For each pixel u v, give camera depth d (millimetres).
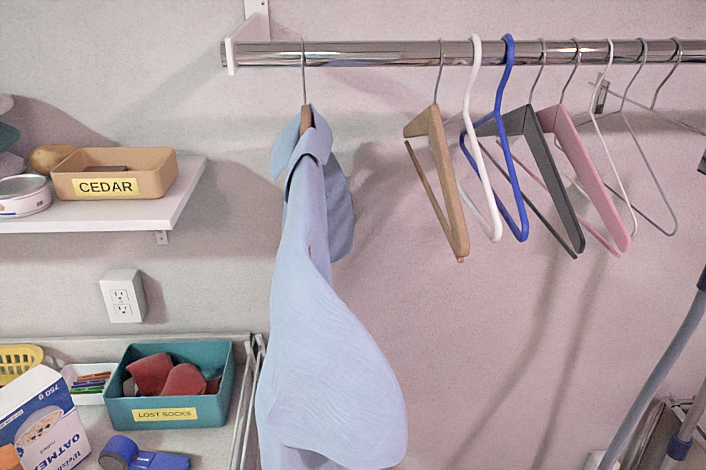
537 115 738
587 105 985
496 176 1051
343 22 891
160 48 898
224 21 881
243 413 1111
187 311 1185
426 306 1211
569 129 649
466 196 680
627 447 1508
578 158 630
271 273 1143
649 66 954
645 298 1230
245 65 621
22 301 1149
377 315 1217
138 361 1121
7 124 887
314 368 557
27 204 758
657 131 1019
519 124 701
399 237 1113
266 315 1201
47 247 1084
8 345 1171
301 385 574
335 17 886
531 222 1110
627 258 1169
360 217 1084
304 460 690
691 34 929
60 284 1131
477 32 909
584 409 1416
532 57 629
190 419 1058
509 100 973
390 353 1279
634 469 1493
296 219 540
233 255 1115
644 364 1341
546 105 982
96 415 1106
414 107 971
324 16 884
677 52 634
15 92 923
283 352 563
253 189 1040
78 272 1118
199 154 997
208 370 1215
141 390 1105
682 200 1100
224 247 1104
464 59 627
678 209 1111
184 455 1018
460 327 1248
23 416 865
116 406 1029
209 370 1215
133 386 1121
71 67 906
